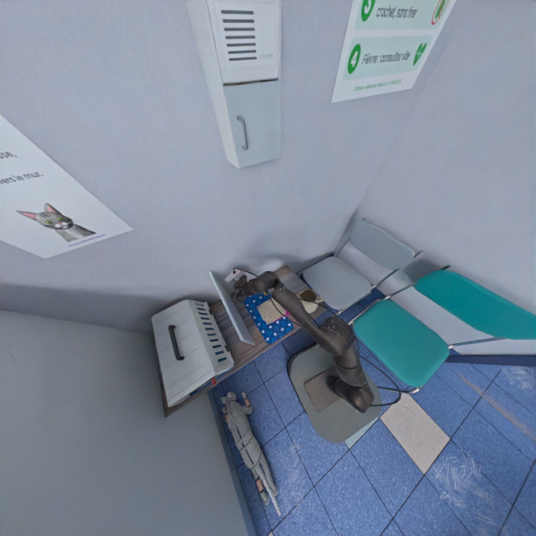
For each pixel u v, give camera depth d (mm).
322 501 779
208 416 872
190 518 502
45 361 390
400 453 860
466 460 833
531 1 348
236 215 524
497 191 508
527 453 836
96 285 451
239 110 266
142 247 437
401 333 847
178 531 453
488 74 427
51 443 331
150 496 438
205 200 430
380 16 327
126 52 215
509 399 968
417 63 450
